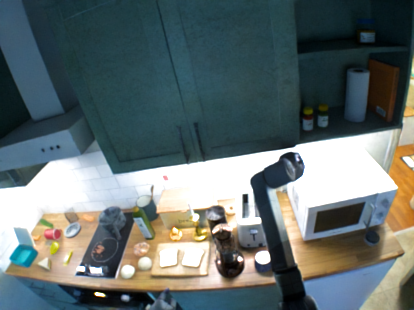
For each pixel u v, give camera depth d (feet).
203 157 2.781
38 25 2.547
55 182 4.739
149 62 2.347
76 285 3.448
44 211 5.372
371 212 3.015
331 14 2.728
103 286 3.342
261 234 3.311
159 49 2.246
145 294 3.388
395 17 2.152
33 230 4.853
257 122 2.685
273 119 2.654
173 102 2.564
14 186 3.488
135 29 2.155
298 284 1.746
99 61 2.340
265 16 2.044
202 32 2.165
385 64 2.513
